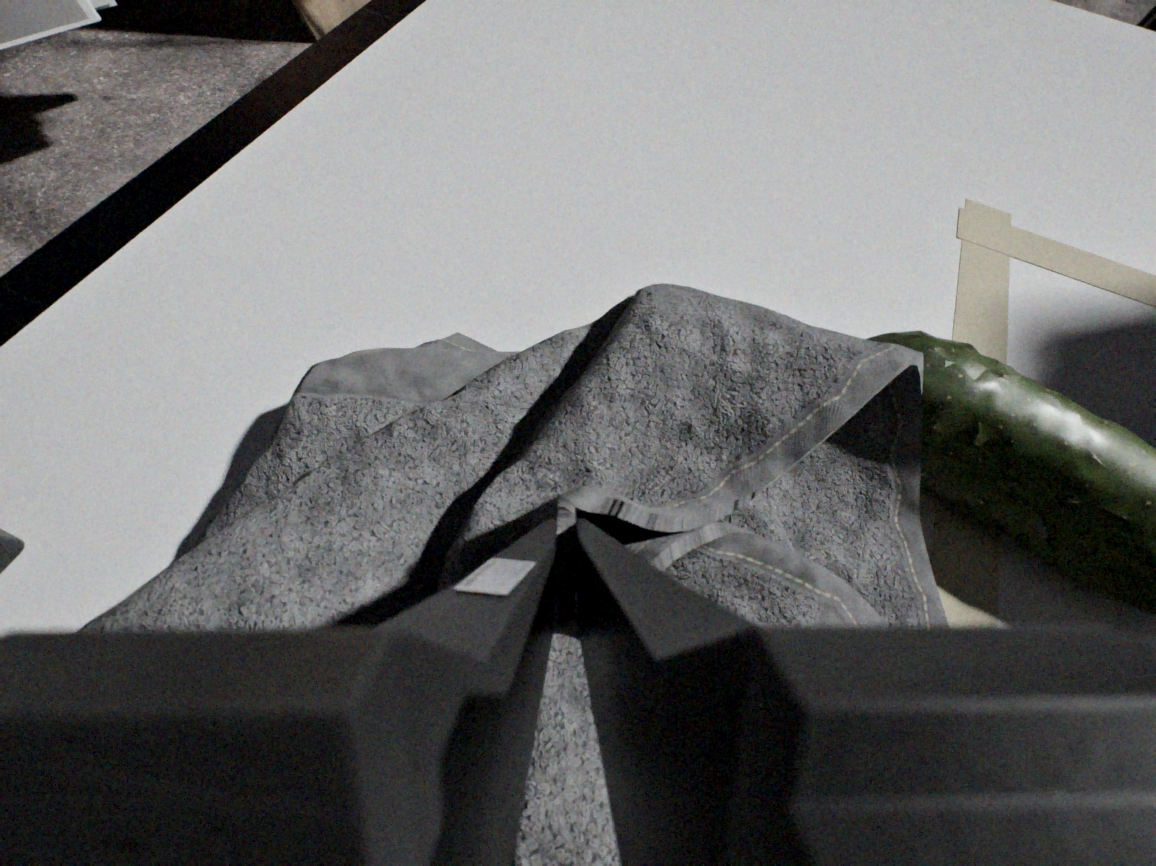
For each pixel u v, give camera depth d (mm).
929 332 223
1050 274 247
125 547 154
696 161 261
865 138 283
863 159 274
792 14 338
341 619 115
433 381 154
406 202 229
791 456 130
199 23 1463
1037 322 231
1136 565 148
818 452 164
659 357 134
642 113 275
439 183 236
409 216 225
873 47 329
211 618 107
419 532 130
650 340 136
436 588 128
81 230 209
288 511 124
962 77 322
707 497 128
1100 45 359
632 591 64
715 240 236
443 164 242
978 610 169
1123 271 252
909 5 360
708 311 143
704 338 137
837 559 154
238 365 185
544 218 232
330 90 259
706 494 129
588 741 106
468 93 269
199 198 219
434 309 204
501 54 287
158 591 110
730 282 225
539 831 94
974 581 173
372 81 266
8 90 1267
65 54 1348
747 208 248
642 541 121
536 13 310
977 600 170
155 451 168
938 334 222
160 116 1275
